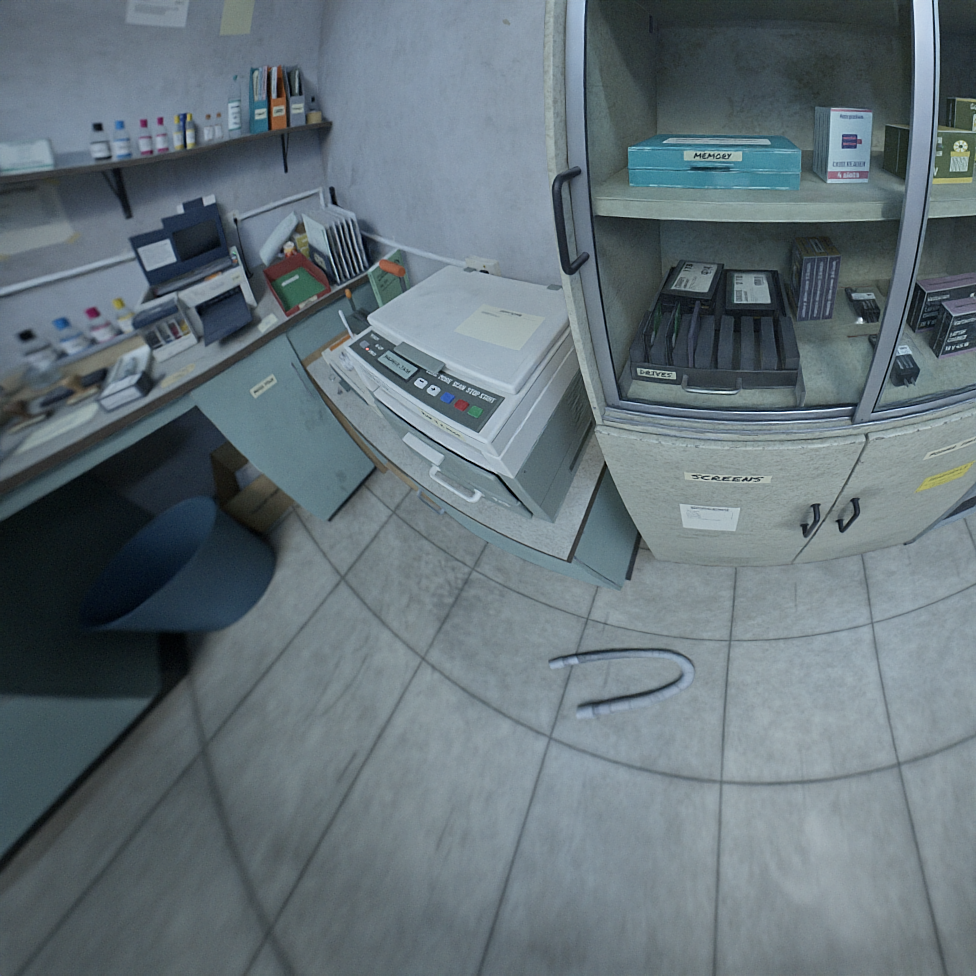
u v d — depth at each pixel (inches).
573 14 12.64
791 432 13.88
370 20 30.55
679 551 16.93
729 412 14.87
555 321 20.49
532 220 32.07
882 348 13.11
